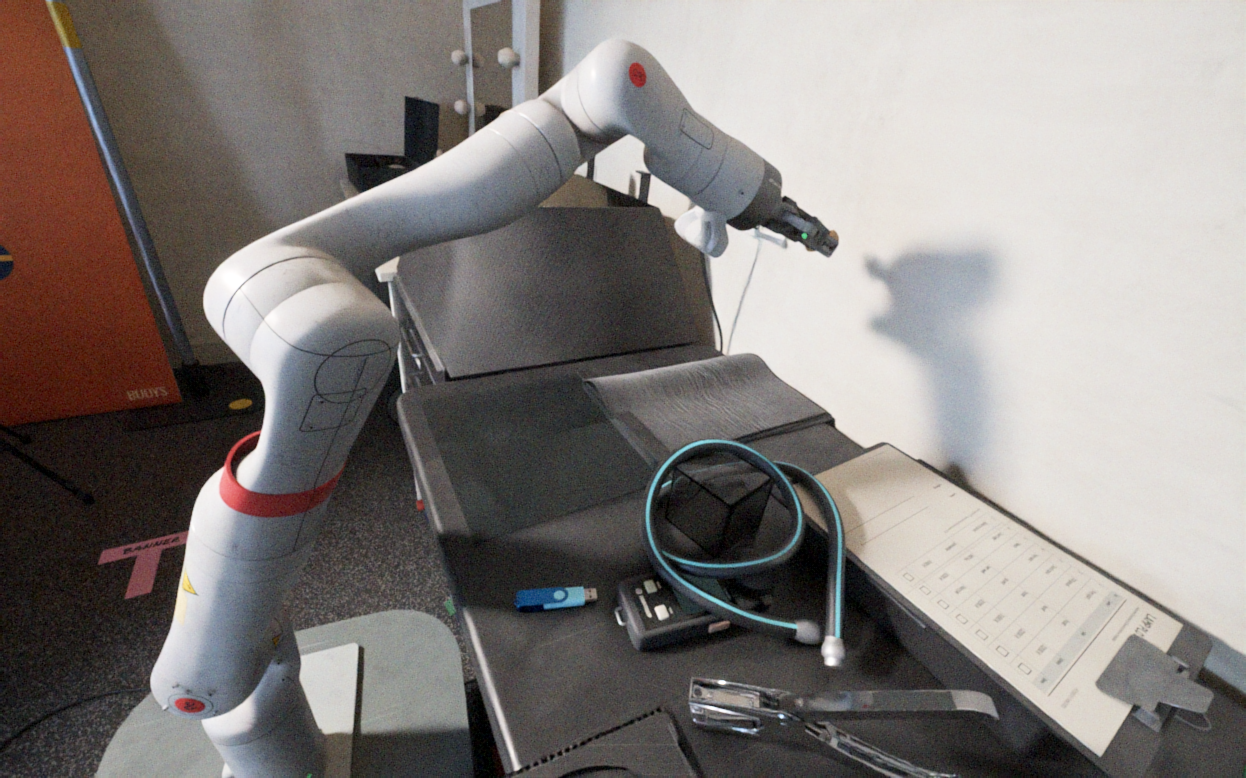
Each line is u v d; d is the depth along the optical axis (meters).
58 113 1.471
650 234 0.922
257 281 0.312
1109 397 0.513
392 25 1.873
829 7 0.703
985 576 0.476
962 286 0.615
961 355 0.629
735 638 0.453
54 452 1.573
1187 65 0.431
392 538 1.428
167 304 1.720
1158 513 0.495
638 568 0.509
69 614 1.143
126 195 1.541
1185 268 0.452
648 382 0.806
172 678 0.466
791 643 0.454
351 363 0.328
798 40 0.754
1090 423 0.530
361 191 1.767
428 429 0.670
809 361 0.838
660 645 0.434
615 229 0.886
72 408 1.708
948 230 0.618
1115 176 0.482
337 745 0.712
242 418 1.821
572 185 1.195
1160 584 0.503
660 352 0.957
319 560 1.339
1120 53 0.465
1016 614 0.441
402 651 0.847
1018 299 0.567
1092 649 0.418
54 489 1.447
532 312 0.831
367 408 0.379
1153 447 0.491
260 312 0.305
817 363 0.824
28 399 1.647
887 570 0.469
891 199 0.673
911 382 0.691
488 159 0.374
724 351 1.021
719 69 0.903
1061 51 0.500
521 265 0.811
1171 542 0.491
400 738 0.736
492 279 0.791
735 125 0.892
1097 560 0.544
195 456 1.626
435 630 0.886
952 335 0.635
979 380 0.616
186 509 1.437
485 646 0.421
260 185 1.911
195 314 2.008
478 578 0.478
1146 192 0.466
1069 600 0.461
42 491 1.436
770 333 0.903
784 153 0.811
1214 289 0.440
